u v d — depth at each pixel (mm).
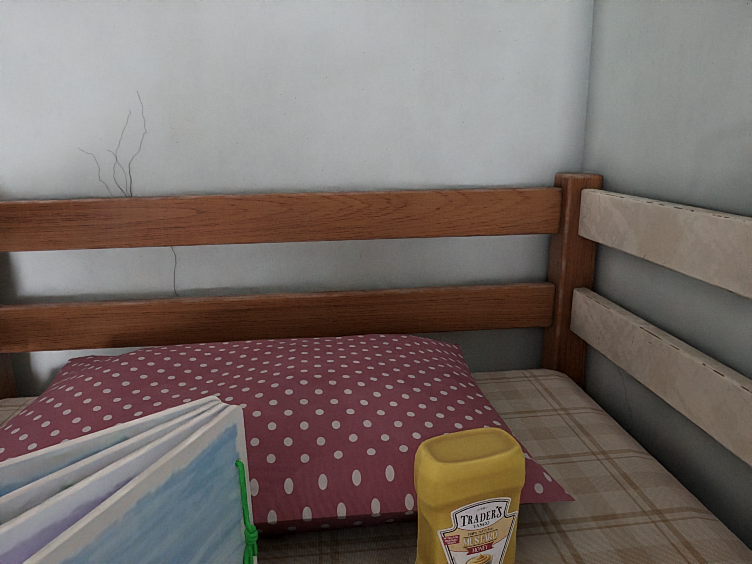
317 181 819
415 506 437
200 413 320
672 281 643
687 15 593
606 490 522
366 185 829
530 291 830
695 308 604
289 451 450
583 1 791
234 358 604
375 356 607
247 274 845
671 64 626
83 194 787
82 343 776
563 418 659
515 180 851
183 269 832
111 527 238
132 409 501
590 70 815
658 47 648
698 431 606
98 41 737
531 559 437
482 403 542
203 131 783
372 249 856
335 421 476
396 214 776
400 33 777
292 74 775
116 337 779
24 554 228
